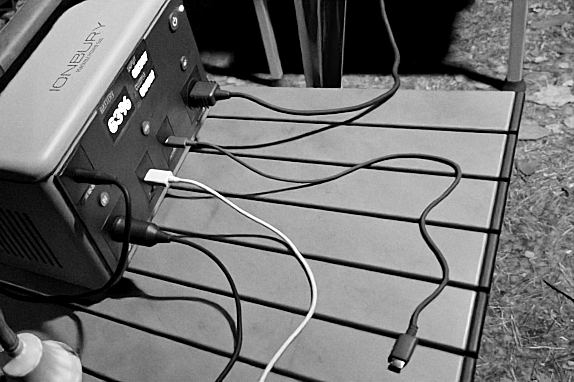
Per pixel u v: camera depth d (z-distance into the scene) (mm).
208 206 651
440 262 504
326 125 657
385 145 607
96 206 566
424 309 484
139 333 582
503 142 554
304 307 528
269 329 528
